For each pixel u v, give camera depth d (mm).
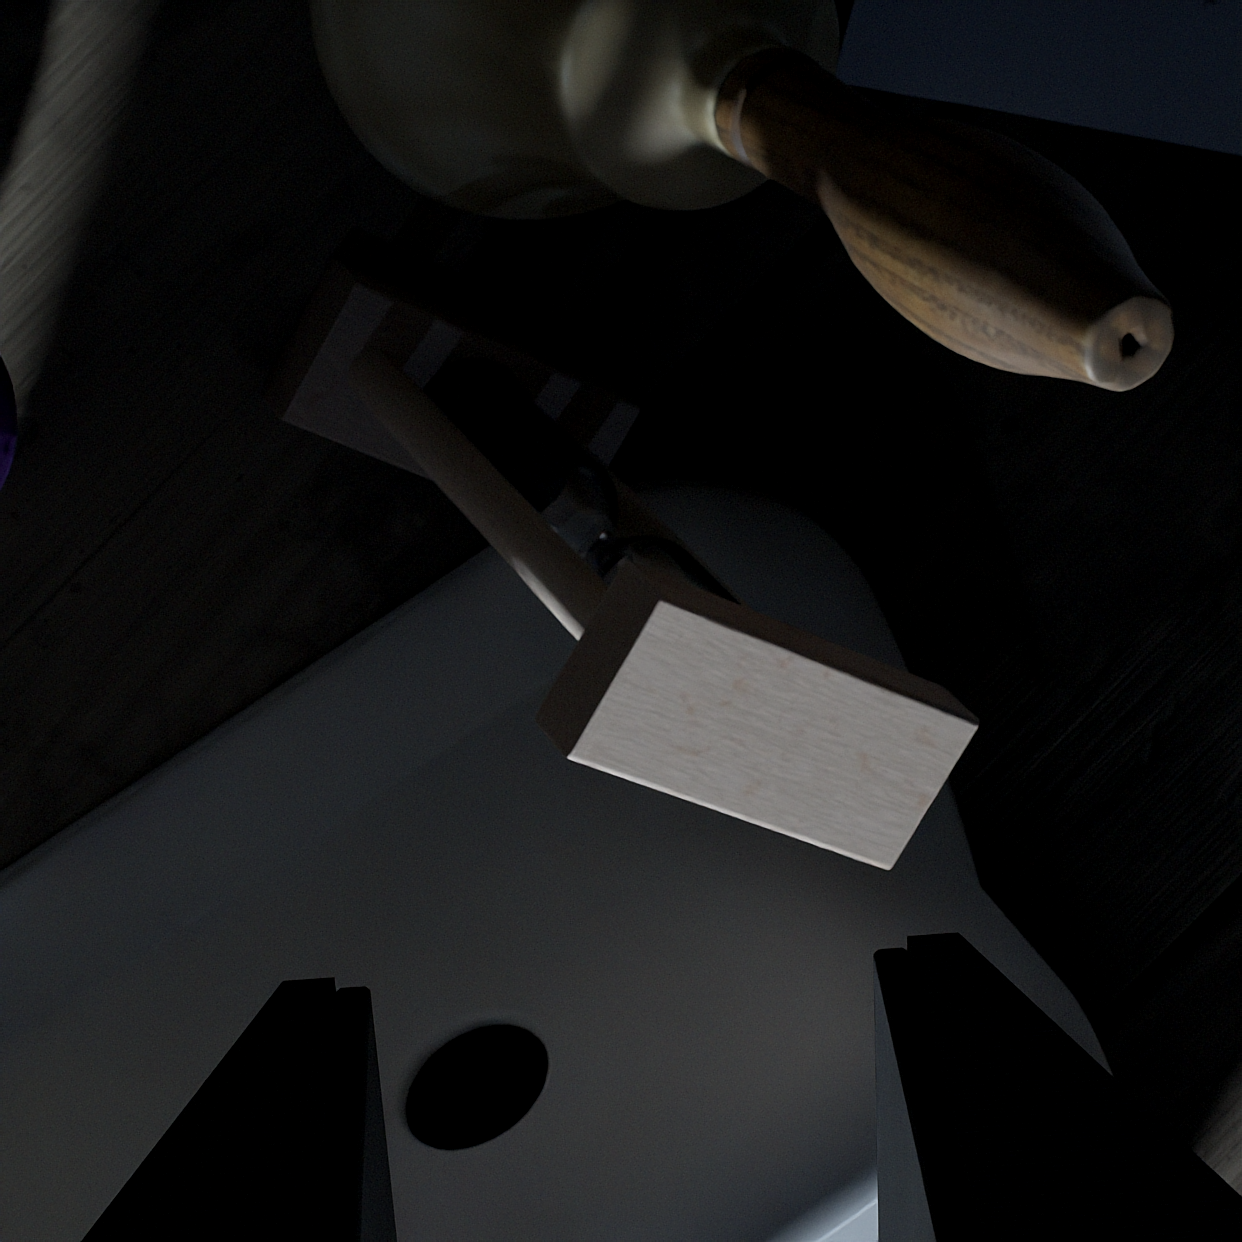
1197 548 596
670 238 513
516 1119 587
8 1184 488
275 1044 172
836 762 418
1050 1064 166
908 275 373
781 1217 443
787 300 529
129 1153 483
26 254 465
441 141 471
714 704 404
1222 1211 153
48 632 496
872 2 495
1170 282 563
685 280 518
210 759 513
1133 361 357
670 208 447
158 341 481
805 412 541
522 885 493
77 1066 501
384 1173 180
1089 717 604
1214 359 576
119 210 468
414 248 493
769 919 469
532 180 476
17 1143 494
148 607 501
